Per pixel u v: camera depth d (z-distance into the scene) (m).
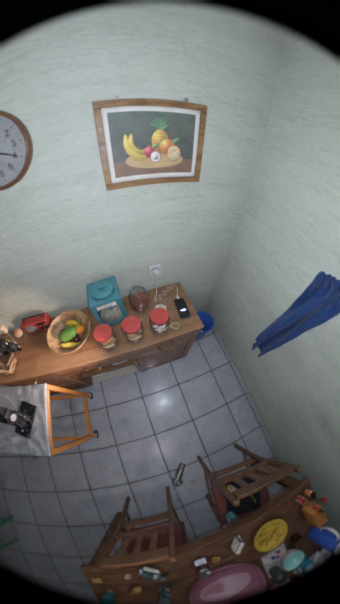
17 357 0.864
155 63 0.209
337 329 0.500
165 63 0.212
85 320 0.984
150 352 1.110
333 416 0.499
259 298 1.009
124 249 0.870
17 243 0.583
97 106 0.294
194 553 0.273
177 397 1.458
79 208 0.598
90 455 1.094
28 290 0.815
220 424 1.278
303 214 0.527
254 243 0.906
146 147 0.475
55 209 0.555
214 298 1.638
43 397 0.733
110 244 0.811
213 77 0.263
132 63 0.198
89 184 0.532
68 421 1.271
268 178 0.614
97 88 0.248
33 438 0.585
